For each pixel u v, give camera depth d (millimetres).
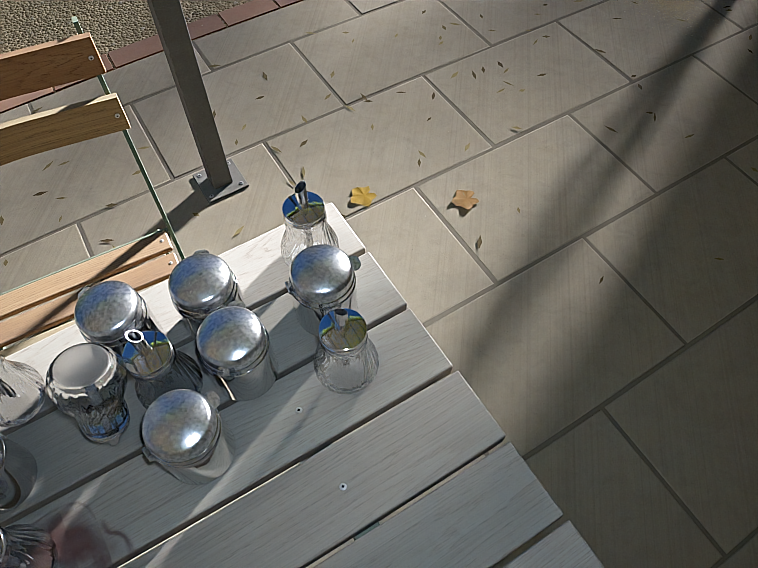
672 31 2222
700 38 2202
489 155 1882
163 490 624
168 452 550
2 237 1725
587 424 1420
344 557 589
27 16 2306
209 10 2302
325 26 2237
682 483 1344
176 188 1818
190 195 1803
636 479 1350
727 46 2176
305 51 2159
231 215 1761
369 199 1784
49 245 1707
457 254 1683
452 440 651
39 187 1826
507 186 1814
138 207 1781
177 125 1962
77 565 584
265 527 605
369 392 681
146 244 1148
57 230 1739
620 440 1398
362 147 1901
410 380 689
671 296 1607
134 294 642
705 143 1910
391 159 1873
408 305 1598
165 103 2020
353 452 645
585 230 1726
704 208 1767
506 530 602
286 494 622
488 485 626
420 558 588
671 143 1910
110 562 586
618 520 1303
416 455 643
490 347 1531
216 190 1800
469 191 1797
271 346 652
